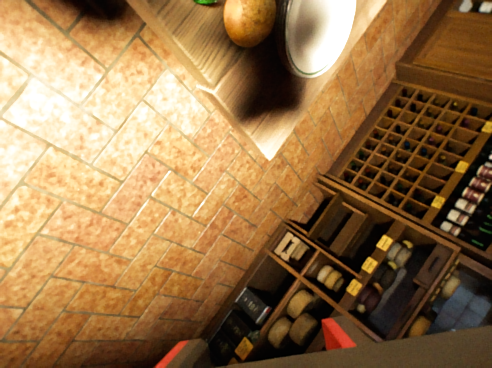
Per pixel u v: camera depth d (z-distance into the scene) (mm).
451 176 2051
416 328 1725
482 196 1962
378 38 2116
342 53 585
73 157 1092
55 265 1230
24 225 1081
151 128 1247
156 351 1986
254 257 2310
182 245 1698
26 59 881
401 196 2184
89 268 1347
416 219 2044
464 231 1943
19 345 1282
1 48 835
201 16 362
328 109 2090
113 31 999
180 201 1537
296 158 2089
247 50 429
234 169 1706
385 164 2297
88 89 1025
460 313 2004
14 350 1277
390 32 2189
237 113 470
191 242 1736
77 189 1152
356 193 2357
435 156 2159
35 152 1002
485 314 1947
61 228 1178
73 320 1415
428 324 1730
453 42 2276
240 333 2192
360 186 2378
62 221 1168
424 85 2454
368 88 2339
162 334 1947
